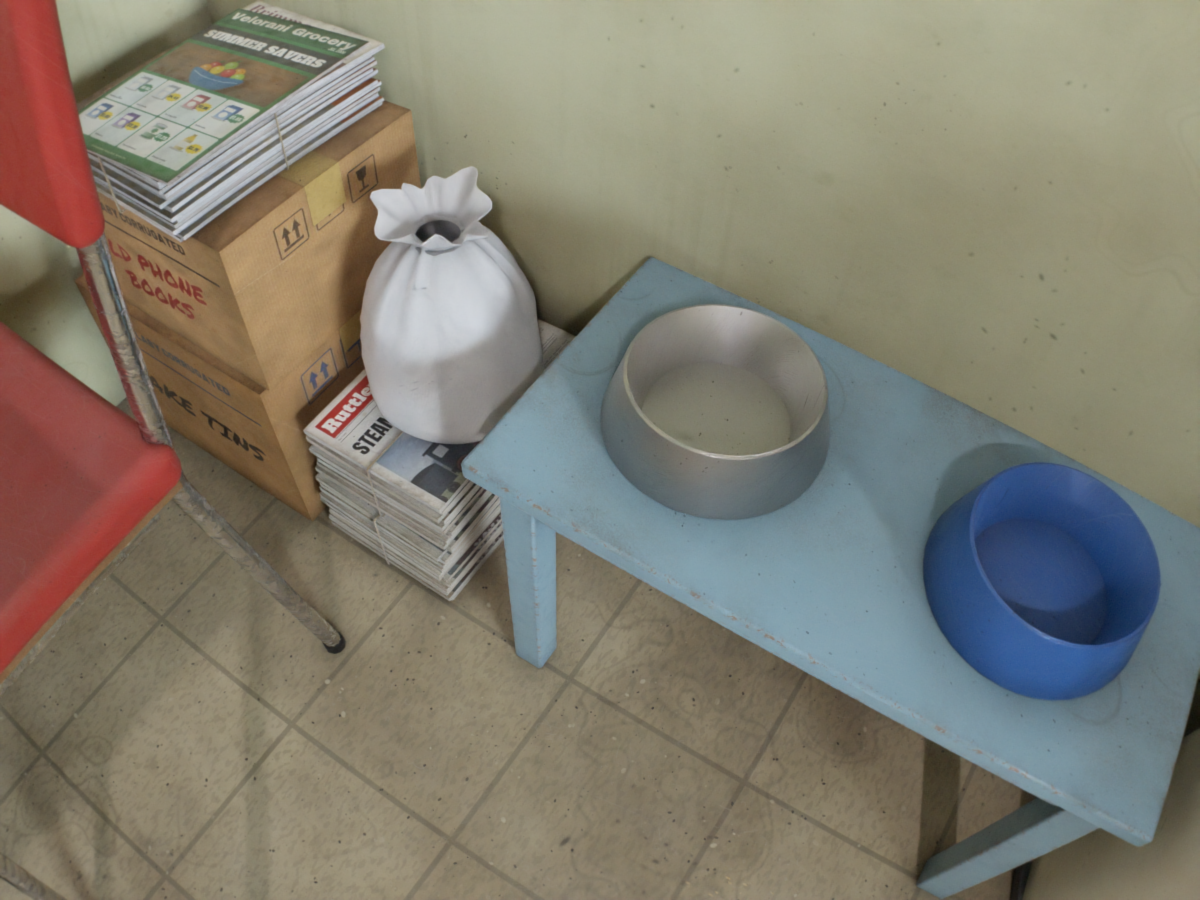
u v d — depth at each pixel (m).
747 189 0.800
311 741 0.965
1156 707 0.592
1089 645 0.559
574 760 0.965
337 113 0.851
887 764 0.966
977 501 0.628
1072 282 0.670
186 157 0.720
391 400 0.899
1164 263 0.606
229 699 0.988
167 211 0.744
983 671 0.607
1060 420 0.772
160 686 0.992
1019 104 0.593
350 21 0.918
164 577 1.078
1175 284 0.611
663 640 1.054
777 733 0.988
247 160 0.788
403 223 0.814
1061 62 0.551
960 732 0.585
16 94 0.418
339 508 1.065
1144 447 0.732
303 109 0.813
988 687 0.605
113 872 0.856
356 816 0.918
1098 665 0.572
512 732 0.982
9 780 0.904
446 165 1.009
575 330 1.097
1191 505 0.739
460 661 1.031
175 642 1.027
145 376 0.597
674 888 0.884
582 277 1.019
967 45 0.585
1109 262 0.636
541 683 1.018
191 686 0.995
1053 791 0.559
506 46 0.830
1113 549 0.643
